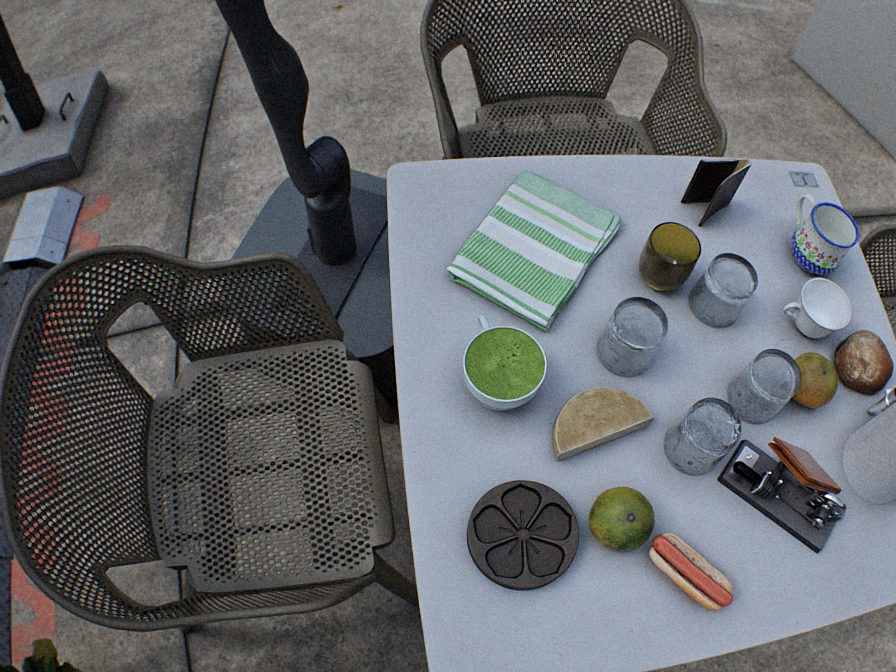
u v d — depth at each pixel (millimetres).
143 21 2177
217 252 1773
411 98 2101
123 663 1284
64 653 1253
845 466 937
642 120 1561
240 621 1391
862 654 1550
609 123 1610
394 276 967
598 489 880
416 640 1443
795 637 1553
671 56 1430
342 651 1405
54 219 1677
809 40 2373
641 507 814
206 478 1088
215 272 1041
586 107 1564
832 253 1007
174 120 1959
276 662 1367
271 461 1122
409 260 981
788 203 1139
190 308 1087
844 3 2118
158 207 1809
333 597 879
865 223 2165
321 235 1349
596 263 1023
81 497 858
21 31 2126
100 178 1828
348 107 2054
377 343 1402
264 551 1470
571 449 866
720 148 1326
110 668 1270
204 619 796
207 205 1833
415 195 1031
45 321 844
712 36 2485
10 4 2220
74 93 1821
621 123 1557
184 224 1796
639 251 1044
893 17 1973
